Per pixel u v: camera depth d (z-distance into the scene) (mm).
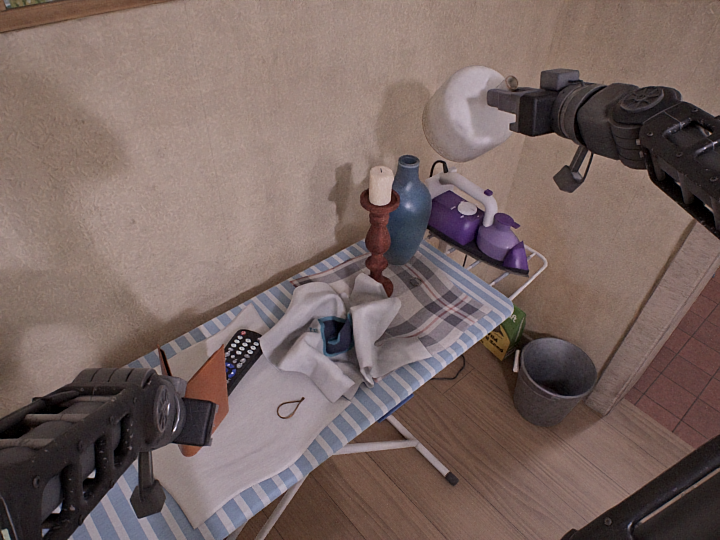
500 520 1576
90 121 704
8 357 817
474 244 1162
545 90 618
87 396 358
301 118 958
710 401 1926
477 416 1844
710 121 428
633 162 515
